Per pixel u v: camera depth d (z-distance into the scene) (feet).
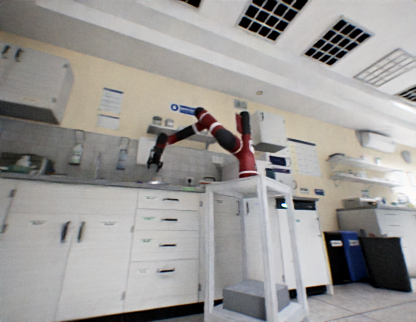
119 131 7.231
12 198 4.042
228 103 9.751
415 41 8.593
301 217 6.787
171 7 7.058
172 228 5.040
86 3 6.556
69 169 6.216
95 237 4.355
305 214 6.899
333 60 9.542
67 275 3.977
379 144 13.012
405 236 8.909
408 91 11.561
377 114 12.258
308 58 9.331
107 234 4.459
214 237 5.389
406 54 9.101
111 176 6.622
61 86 6.059
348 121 12.335
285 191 4.574
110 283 4.203
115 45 7.279
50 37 6.983
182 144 8.058
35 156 5.155
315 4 7.194
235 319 3.459
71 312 3.830
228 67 8.370
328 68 10.047
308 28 8.053
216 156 8.437
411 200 11.824
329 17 7.633
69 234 4.196
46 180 4.286
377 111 12.385
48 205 4.214
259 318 3.374
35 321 3.608
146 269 4.535
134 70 8.282
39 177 4.227
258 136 8.602
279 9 7.338
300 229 6.608
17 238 3.865
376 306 5.362
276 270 5.794
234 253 5.465
